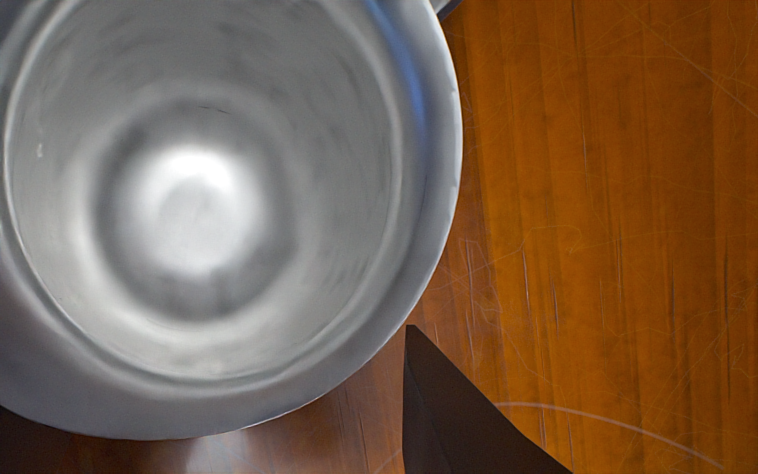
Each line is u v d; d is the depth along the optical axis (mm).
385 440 189
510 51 165
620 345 186
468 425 81
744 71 169
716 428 194
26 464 115
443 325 182
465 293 180
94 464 187
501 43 165
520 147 171
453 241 176
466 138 170
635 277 181
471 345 184
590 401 190
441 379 91
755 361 189
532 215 176
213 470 189
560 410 190
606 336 185
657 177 175
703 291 183
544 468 71
